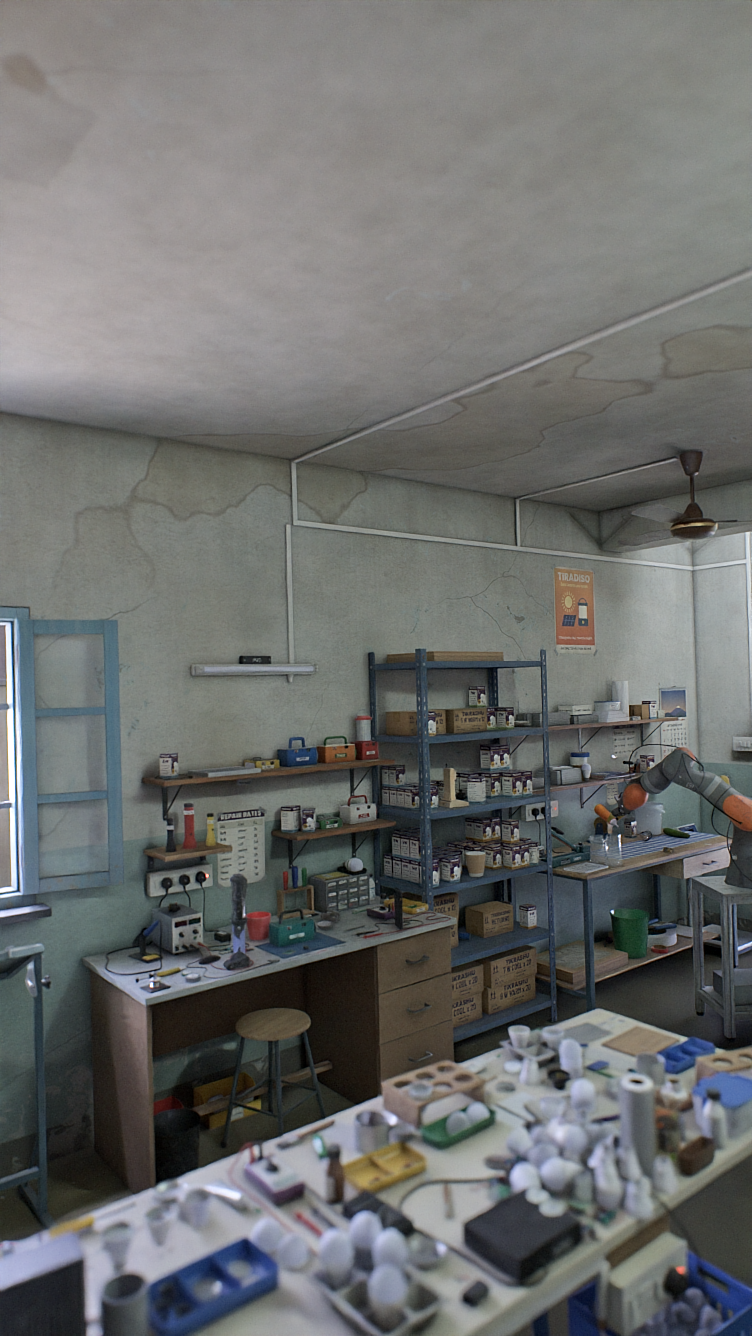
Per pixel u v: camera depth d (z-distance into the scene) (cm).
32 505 336.0
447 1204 171.1
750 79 158.0
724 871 607.3
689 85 159.2
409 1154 189.7
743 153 180.3
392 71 153.4
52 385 303.5
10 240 206.5
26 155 174.3
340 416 347.0
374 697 432.7
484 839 461.5
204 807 378.1
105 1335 133.5
